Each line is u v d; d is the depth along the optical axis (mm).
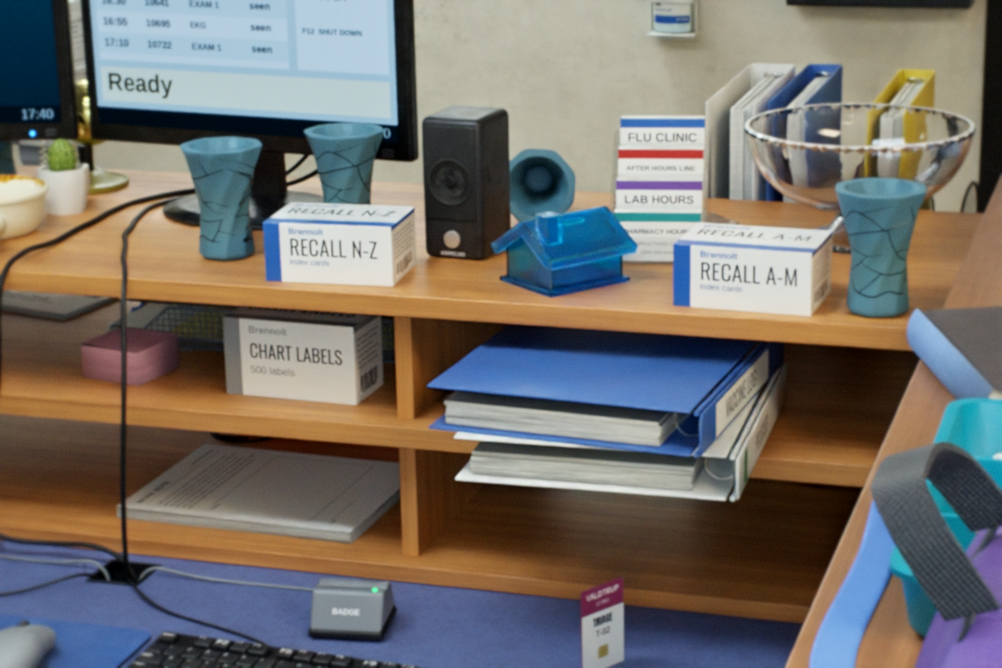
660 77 4305
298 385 2337
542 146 4417
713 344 2199
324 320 2323
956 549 851
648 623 2186
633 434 2041
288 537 2375
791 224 2451
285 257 2254
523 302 2169
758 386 2180
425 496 2322
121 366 2273
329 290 2228
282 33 2462
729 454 2142
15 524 2431
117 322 2590
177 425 2327
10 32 2571
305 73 2464
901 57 4155
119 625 2210
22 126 2603
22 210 2453
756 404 2286
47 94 2590
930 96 2698
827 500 2447
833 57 4193
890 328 2062
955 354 1693
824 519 2392
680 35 4199
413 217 2299
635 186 2308
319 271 2250
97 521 2434
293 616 2222
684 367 2129
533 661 2108
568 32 4335
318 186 2687
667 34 4207
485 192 2307
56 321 2652
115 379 2413
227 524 2399
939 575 854
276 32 2465
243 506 2433
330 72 2451
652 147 2332
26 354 2523
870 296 2083
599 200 2583
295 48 2461
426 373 2299
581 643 2062
